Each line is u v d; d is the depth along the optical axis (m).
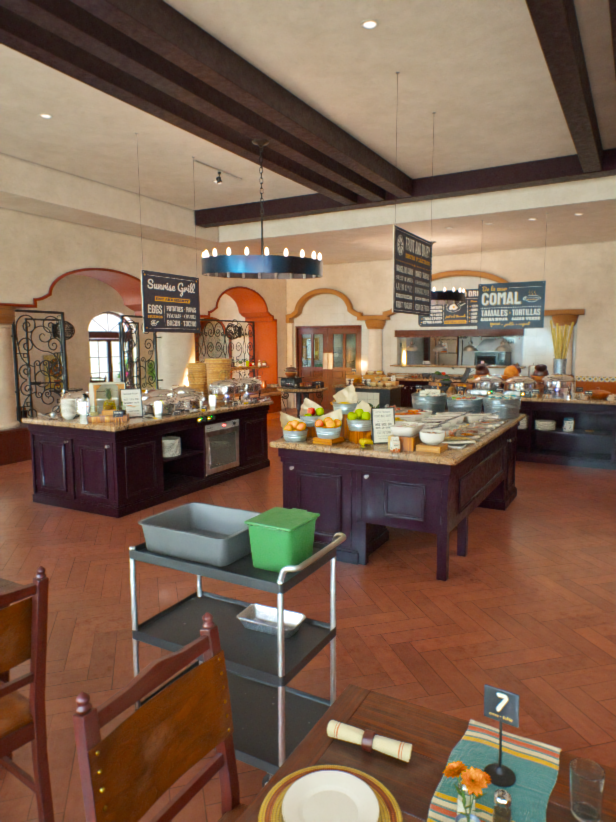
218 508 2.691
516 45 4.696
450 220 9.159
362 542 4.538
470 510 4.791
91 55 4.608
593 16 4.308
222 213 10.130
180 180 8.484
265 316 14.358
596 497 6.492
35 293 8.739
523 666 3.148
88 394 6.496
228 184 8.698
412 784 1.316
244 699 2.615
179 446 6.557
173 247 11.217
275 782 1.323
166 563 2.346
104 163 7.693
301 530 2.258
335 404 4.873
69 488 6.134
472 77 5.242
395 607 3.832
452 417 5.652
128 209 9.104
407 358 15.890
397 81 5.138
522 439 8.850
